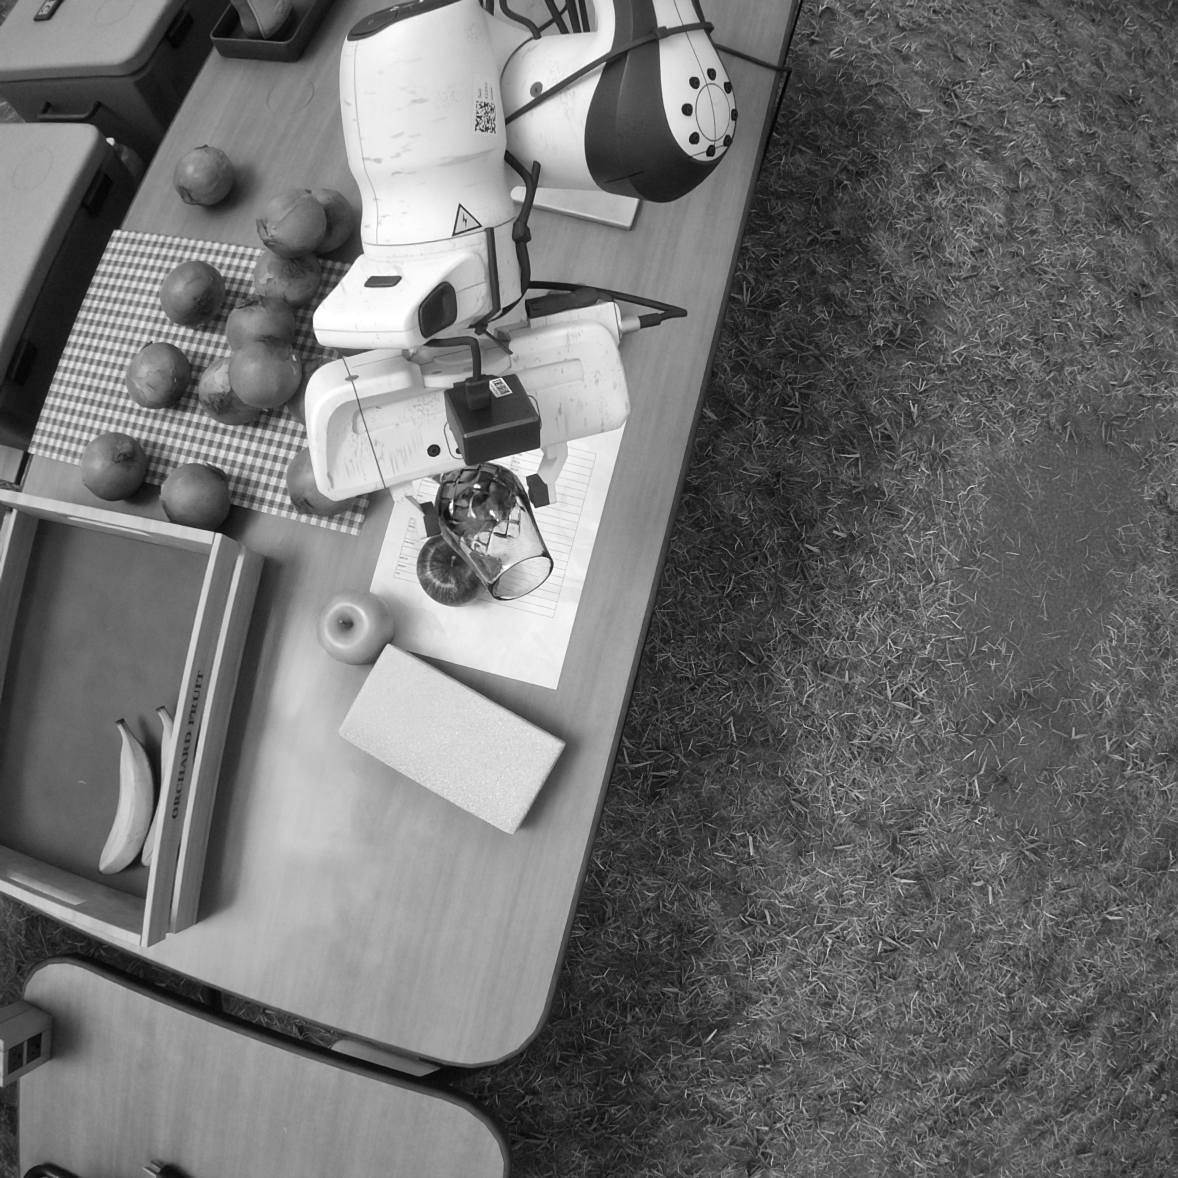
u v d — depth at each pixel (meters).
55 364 1.191
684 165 0.453
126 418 0.954
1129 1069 1.580
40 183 1.070
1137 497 1.729
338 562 0.939
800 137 1.811
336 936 0.891
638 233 0.990
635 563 0.944
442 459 0.553
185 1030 0.873
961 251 1.788
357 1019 0.881
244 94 1.010
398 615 0.932
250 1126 0.860
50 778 0.893
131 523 0.814
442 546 0.874
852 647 1.681
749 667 1.674
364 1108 0.868
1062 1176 1.548
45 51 1.071
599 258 0.985
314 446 0.515
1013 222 1.801
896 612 1.691
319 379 0.520
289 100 1.009
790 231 1.783
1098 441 1.742
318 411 0.502
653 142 0.437
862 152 1.813
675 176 0.459
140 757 0.868
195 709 0.824
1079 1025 1.594
